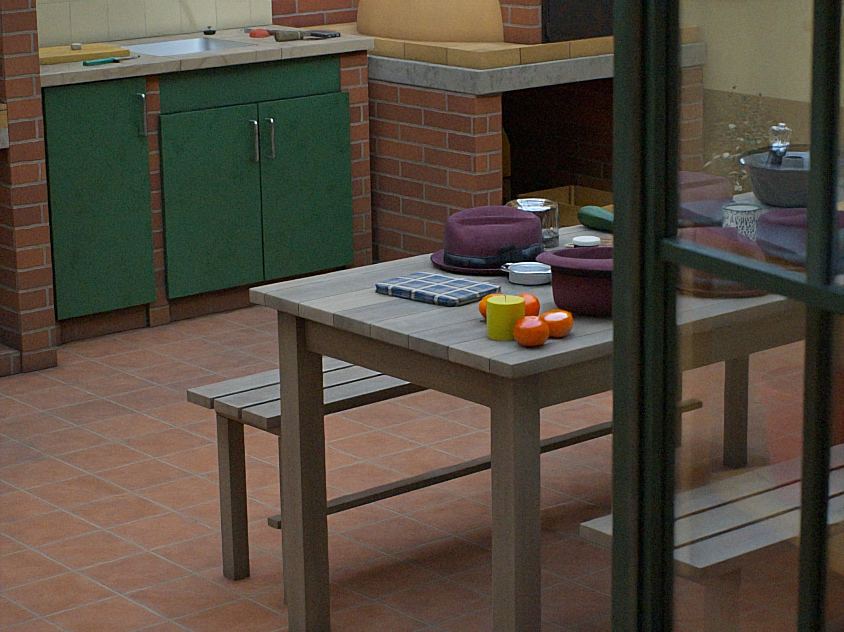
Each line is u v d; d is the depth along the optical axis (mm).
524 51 7295
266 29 7621
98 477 5591
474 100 7194
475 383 3940
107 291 6968
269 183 7304
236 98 7190
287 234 7391
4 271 6582
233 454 4783
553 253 4117
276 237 7363
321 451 4418
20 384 6476
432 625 4572
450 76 7269
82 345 6916
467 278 4405
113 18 7483
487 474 5561
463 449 5772
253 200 7274
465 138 7263
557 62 7373
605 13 7514
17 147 6444
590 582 4800
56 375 6569
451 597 4727
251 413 4558
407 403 6208
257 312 7307
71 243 6851
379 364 4158
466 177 7293
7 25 6351
